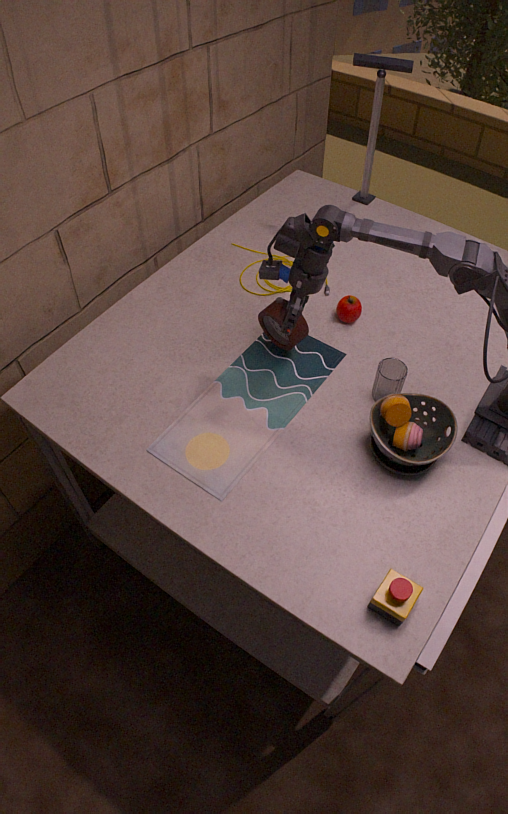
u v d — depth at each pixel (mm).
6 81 960
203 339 1347
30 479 1653
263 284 1476
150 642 1724
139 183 1425
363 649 890
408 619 921
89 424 1189
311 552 1005
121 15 1085
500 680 1622
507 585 1827
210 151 1596
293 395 1234
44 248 1271
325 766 1482
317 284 1088
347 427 1182
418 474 1090
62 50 1021
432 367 1289
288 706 1597
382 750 1506
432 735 1528
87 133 1195
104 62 1122
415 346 1332
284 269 1115
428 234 939
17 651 1688
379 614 925
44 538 1868
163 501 1073
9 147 1047
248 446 1151
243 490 1088
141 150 1366
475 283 918
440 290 1466
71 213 1285
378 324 1380
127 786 1443
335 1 1685
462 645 1702
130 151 1336
